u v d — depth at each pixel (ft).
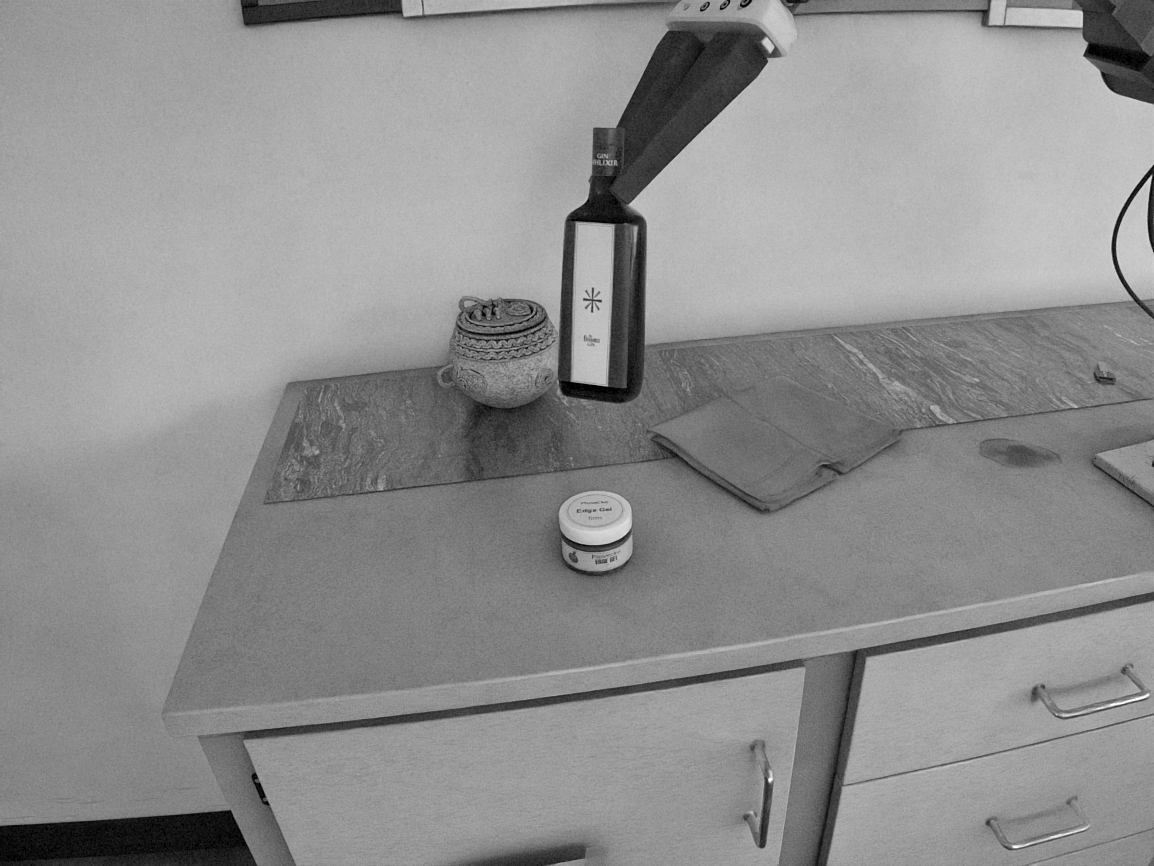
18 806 4.324
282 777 2.017
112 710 4.077
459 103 2.995
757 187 3.306
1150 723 2.498
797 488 2.510
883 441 2.712
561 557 2.298
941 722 2.293
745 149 3.228
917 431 2.807
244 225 3.078
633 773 2.187
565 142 3.118
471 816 2.180
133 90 2.790
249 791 2.117
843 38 3.074
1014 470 2.563
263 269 3.168
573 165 3.163
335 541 2.403
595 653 1.967
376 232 3.170
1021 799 2.566
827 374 3.211
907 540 2.284
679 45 1.747
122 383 3.288
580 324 1.798
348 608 2.141
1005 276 3.656
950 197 3.441
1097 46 1.904
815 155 3.277
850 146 3.279
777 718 2.168
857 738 2.263
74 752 4.181
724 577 2.191
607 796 2.218
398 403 3.156
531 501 2.547
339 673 1.934
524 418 3.006
